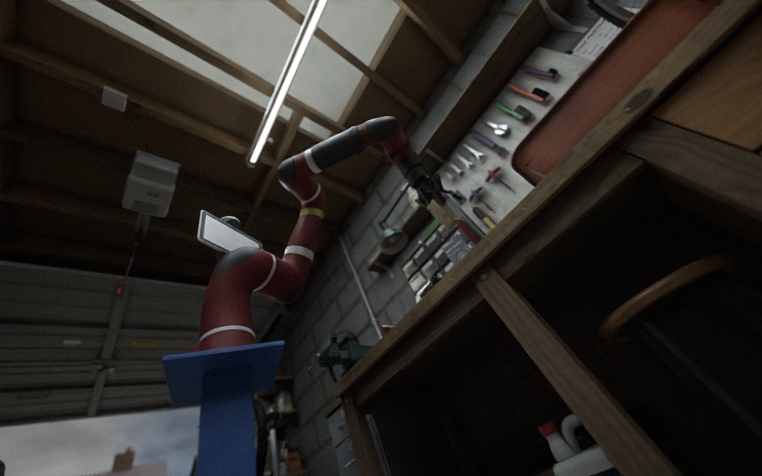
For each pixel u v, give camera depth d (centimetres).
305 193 110.6
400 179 208.3
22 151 155.0
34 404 242.1
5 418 243.2
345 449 126.5
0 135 137.0
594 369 99.8
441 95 194.5
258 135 171.1
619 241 97.4
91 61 140.3
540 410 109.3
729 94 49.0
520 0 161.0
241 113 177.1
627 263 94.5
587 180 63.7
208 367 63.0
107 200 185.8
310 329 260.2
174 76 154.5
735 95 48.4
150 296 204.9
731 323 65.6
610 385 95.7
